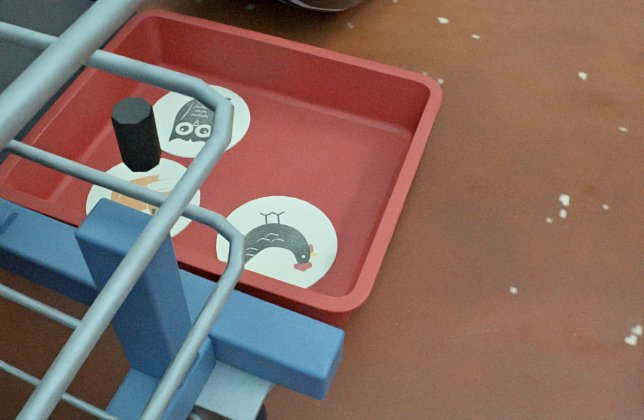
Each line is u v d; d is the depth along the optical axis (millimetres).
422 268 538
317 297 447
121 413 310
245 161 595
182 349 202
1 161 547
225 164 591
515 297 524
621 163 622
